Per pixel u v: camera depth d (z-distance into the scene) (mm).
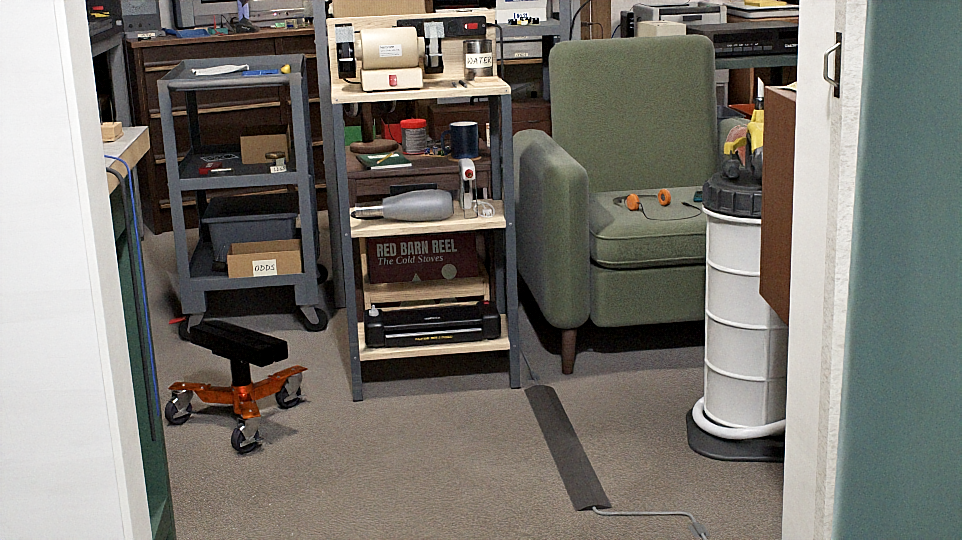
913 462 242
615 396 3098
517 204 3584
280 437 2926
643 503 2519
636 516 2465
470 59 3089
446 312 3171
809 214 1613
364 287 3413
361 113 3611
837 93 1477
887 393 233
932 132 225
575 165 3111
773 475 2621
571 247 3125
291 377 3085
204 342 2983
